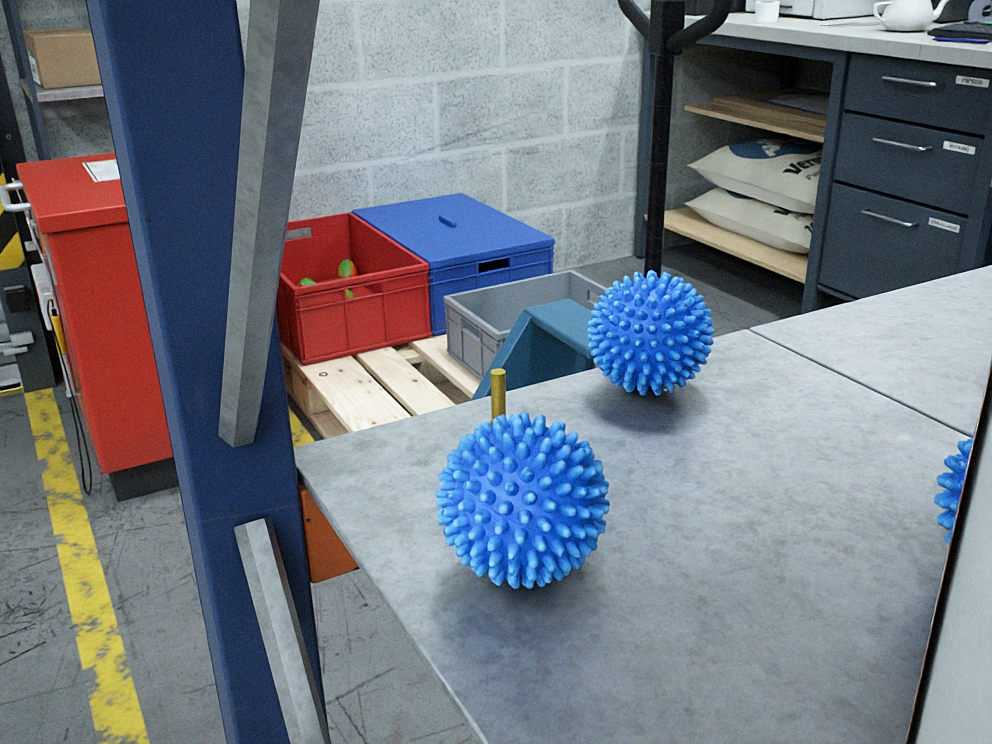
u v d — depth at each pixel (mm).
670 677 338
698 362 522
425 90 3083
